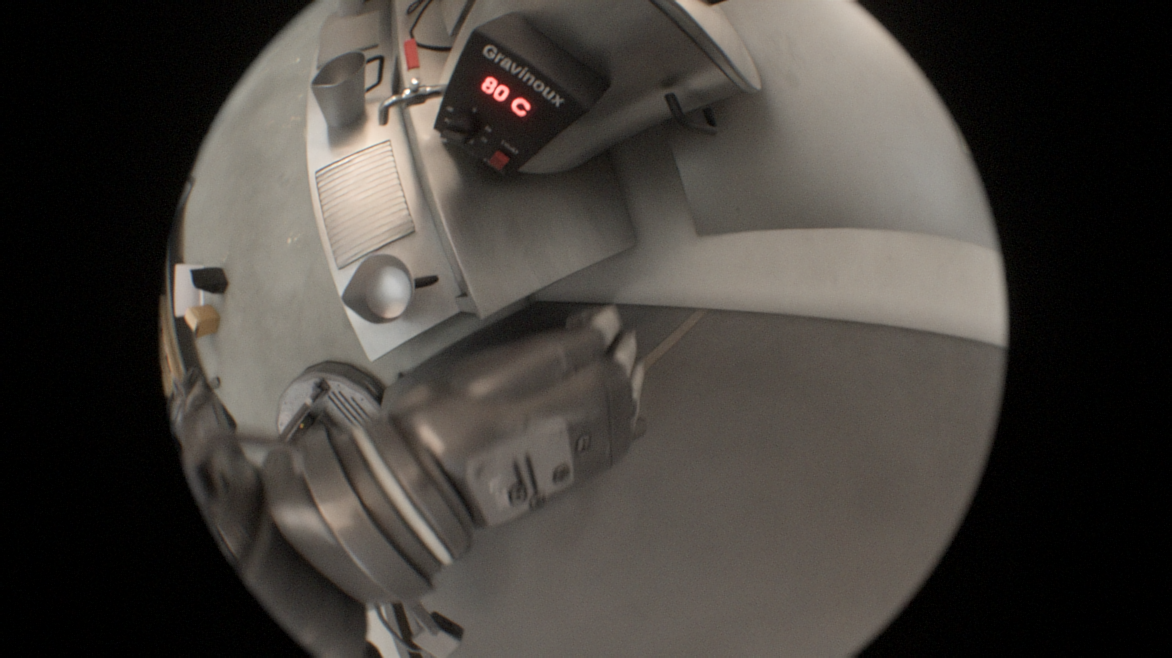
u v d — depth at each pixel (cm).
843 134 17.5
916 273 16.3
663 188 48.8
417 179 48.5
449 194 35.2
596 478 26.4
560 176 46.8
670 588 12.9
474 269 39.6
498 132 21.3
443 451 6.8
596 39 12.3
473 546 20.7
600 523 21.0
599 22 10.5
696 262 52.2
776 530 13.4
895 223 17.0
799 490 15.3
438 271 55.6
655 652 7.9
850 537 8.2
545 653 9.1
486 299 41.4
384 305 48.3
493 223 40.5
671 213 50.7
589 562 17.3
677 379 37.4
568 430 9.6
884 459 11.1
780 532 13.0
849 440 15.8
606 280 77.2
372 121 36.8
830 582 6.2
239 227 32.0
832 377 23.7
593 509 22.7
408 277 51.0
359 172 37.7
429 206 50.9
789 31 11.3
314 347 67.4
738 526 15.6
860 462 13.1
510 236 42.6
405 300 51.3
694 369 37.9
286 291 56.8
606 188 54.0
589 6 9.0
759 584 10.0
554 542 20.1
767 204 34.6
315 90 15.6
